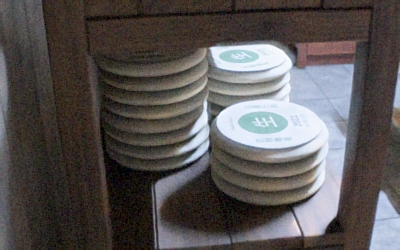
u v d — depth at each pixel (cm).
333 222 76.8
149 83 82.7
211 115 104.4
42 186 68.1
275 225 76.7
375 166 70.0
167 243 73.6
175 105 85.9
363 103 65.8
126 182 87.5
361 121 66.9
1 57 52.3
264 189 78.8
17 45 59.2
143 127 85.6
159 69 81.6
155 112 84.7
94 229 69.7
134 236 75.1
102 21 57.8
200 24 59.1
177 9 58.3
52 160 76.2
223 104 100.0
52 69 59.6
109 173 90.0
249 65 99.7
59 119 62.4
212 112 102.3
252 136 80.3
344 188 74.1
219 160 82.3
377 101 65.7
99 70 88.4
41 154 68.9
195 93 86.9
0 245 47.5
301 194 80.7
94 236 70.2
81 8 57.0
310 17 60.0
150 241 74.1
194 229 76.3
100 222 69.3
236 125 83.5
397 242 229.9
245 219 78.1
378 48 62.6
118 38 58.8
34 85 67.2
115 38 58.8
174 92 84.7
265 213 79.3
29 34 65.8
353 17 60.5
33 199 62.5
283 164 78.4
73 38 58.3
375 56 63.0
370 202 72.6
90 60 61.3
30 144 63.0
